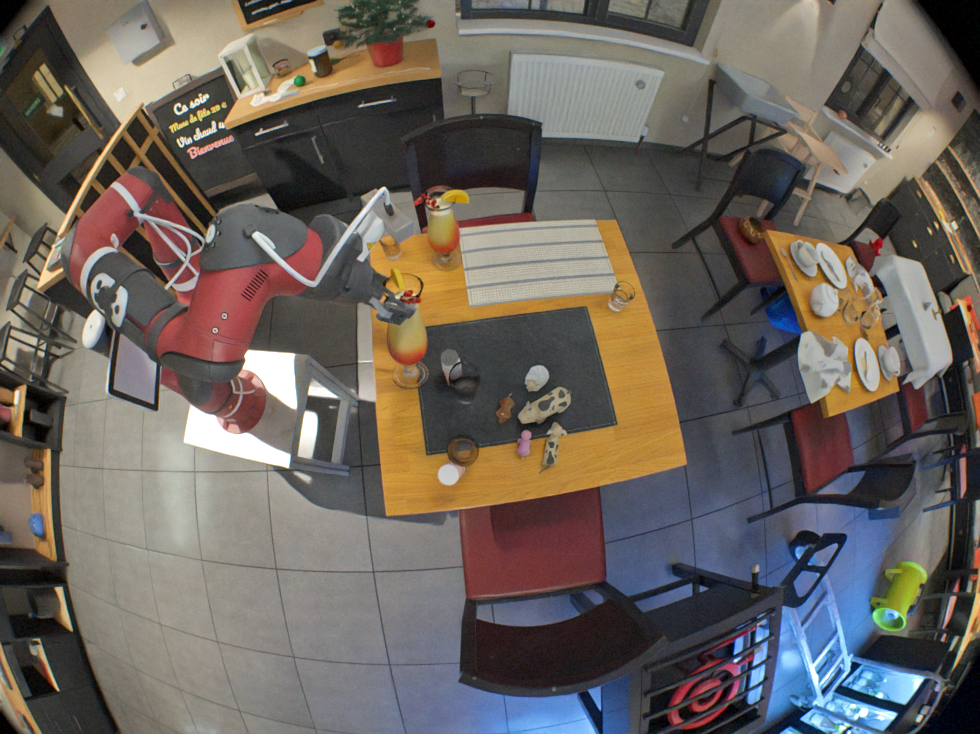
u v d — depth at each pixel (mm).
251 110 1165
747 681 720
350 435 1555
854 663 911
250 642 1242
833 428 1063
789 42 934
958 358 950
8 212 930
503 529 1007
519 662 664
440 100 1358
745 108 1284
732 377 1613
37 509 1223
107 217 350
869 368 830
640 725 606
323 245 392
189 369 321
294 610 1313
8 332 997
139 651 1120
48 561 1048
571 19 1237
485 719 1154
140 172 380
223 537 1401
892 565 1142
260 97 1182
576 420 810
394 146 1587
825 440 1046
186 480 1477
